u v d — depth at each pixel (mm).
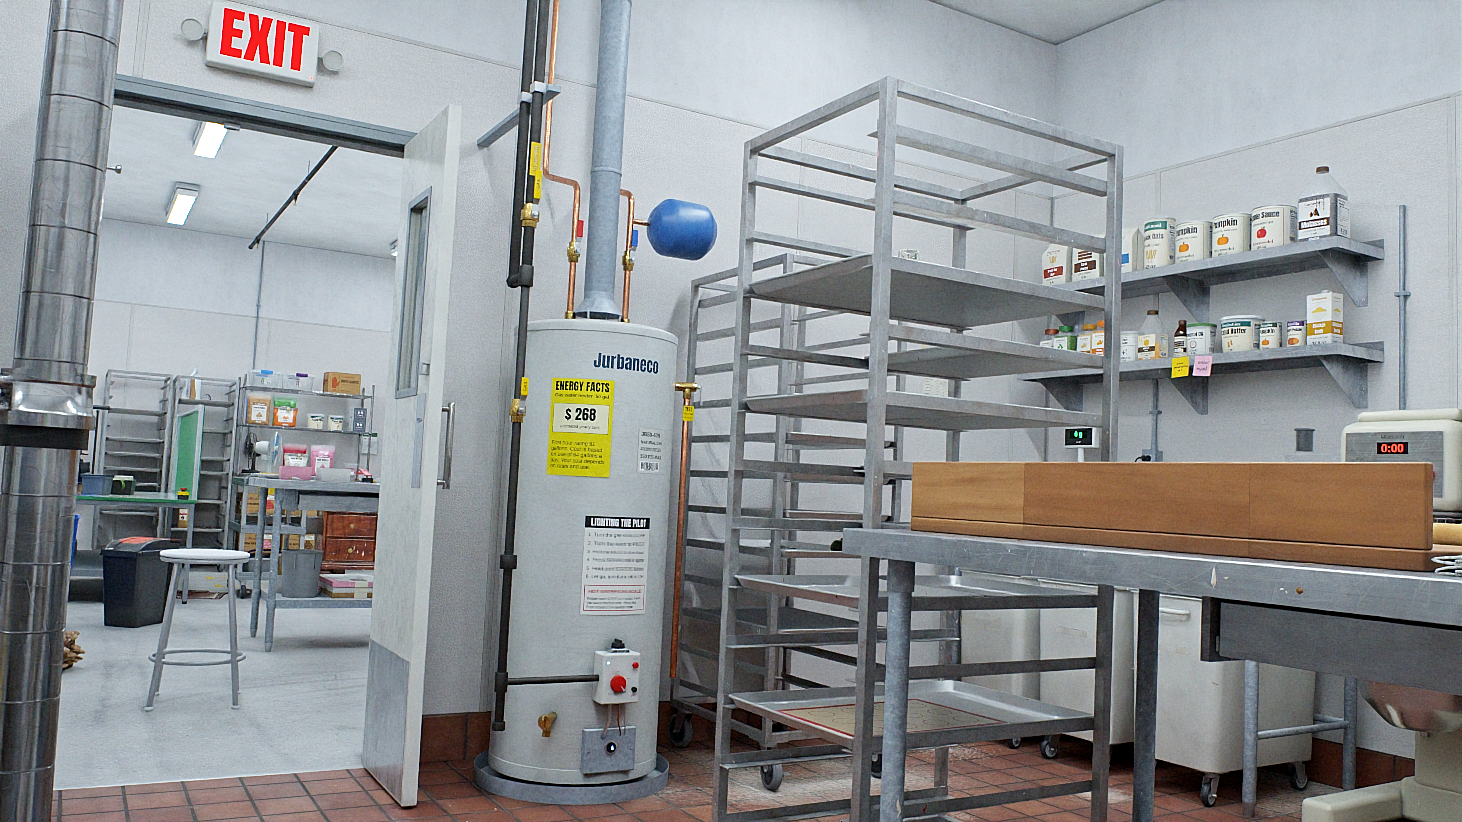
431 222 3363
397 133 3736
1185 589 1370
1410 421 3148
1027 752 4299
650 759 3540
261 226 10305
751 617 3992
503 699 3193
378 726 3437
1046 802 3579
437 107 3822
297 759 3653
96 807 3015
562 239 4042
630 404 3478
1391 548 1275
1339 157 4112
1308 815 3284
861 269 2144
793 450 4439
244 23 3462
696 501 4285
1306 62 4254
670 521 4224
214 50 3415
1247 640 1637
